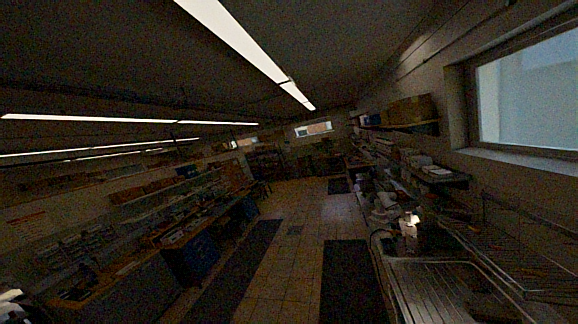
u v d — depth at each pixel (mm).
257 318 1730
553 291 570
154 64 887
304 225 3275
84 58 736
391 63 1626
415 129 1285
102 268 1902
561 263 686
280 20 746
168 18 616
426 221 1535
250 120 3884
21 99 968
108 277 1719
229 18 597
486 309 841
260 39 830
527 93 752
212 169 3674
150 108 1590
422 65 1233
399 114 1270
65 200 1798
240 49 805
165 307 1980
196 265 2271
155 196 2639
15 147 2026
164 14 595
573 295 674
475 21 769
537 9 559
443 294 975
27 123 1347
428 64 1165
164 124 2429
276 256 2576
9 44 590
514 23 630
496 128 938
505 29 663
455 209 1155
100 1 505
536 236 755
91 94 822
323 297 1804
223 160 4395
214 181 3627
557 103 664
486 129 1000
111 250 1998
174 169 3053
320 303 1750
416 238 1431
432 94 1210
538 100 720
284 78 1336
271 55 984
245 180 4818
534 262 796
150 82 1077
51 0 475
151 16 593
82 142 2530
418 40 1166
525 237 806
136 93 952
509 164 793
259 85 1562
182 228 2504
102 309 1529
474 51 835
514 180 791
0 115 985
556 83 652
